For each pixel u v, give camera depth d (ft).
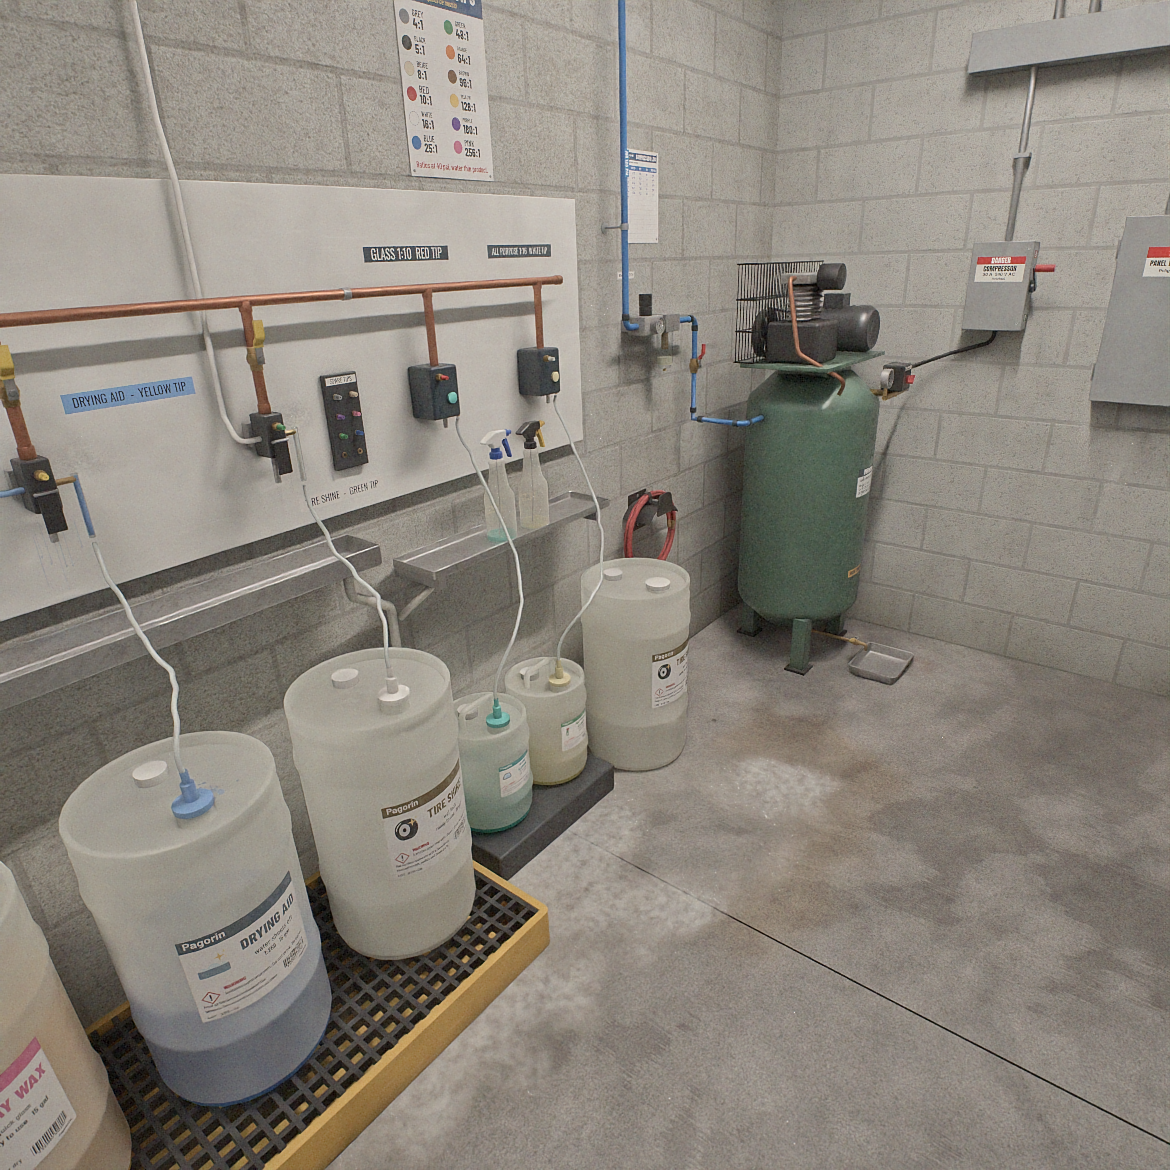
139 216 4.389
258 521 5.433
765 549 9.989
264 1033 4.644
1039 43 7.843
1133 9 7.285
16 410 3.959
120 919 4.047
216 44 4.576
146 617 4.943
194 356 4.823
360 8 5.237
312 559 5.843
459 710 7.167
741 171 9.631
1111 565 9.340
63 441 4.350
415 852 5.407
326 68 5.151
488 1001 5.811
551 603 8.535
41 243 4.045
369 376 5.889
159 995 4.298
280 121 4.994
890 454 10.631
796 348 8.676
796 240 10.463
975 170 8.868
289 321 5.273
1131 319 8.118
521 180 6.776
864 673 10.137
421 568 6.232
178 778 4.615
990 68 8.185
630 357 8.661
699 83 8.518
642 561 8.630
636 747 8.302
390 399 6.092
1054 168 8.384
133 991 4.368
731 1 8.644
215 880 4.136
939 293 9.560
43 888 4.896
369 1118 5.001
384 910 5.527
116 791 4.515
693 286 9.353
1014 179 8.541
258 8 4.714
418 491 6.663
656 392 9.236
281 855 4.547
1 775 4.559
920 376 10.037
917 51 8.823
